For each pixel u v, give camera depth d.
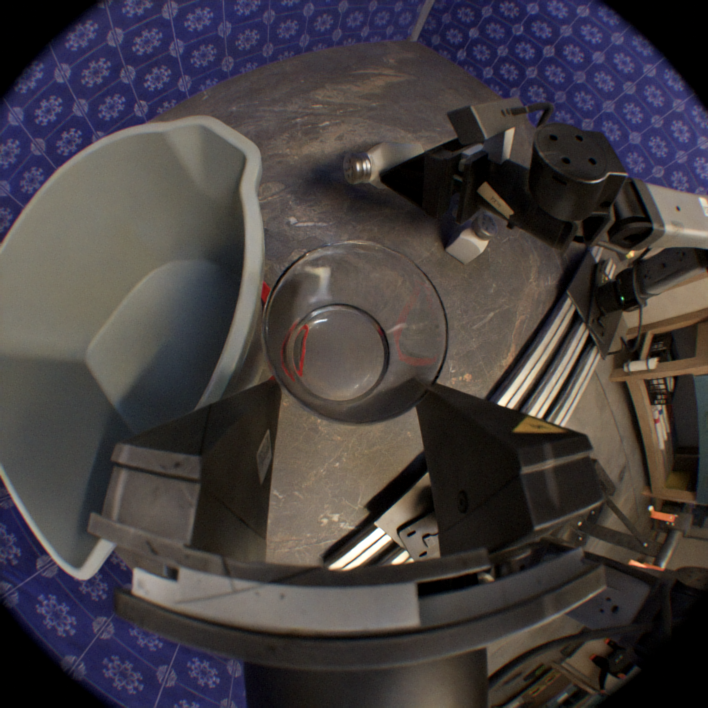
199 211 0.272
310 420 0.405
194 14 0.210
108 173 0.180
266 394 0.114
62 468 0.175
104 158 0.160
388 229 0.464
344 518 0.393
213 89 0.451
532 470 0.054
